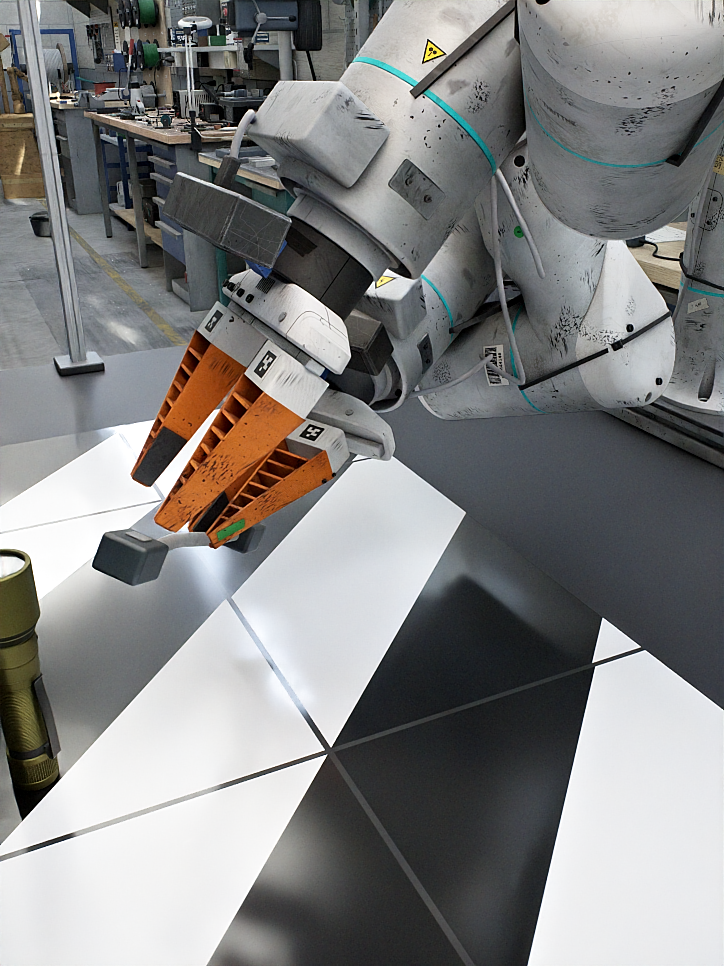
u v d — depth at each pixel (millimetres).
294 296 492
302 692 649
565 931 471
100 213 8292
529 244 690
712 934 468
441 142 481
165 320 4957
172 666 680
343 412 672
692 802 549
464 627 718
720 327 973
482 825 536
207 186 482
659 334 732
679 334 1019
